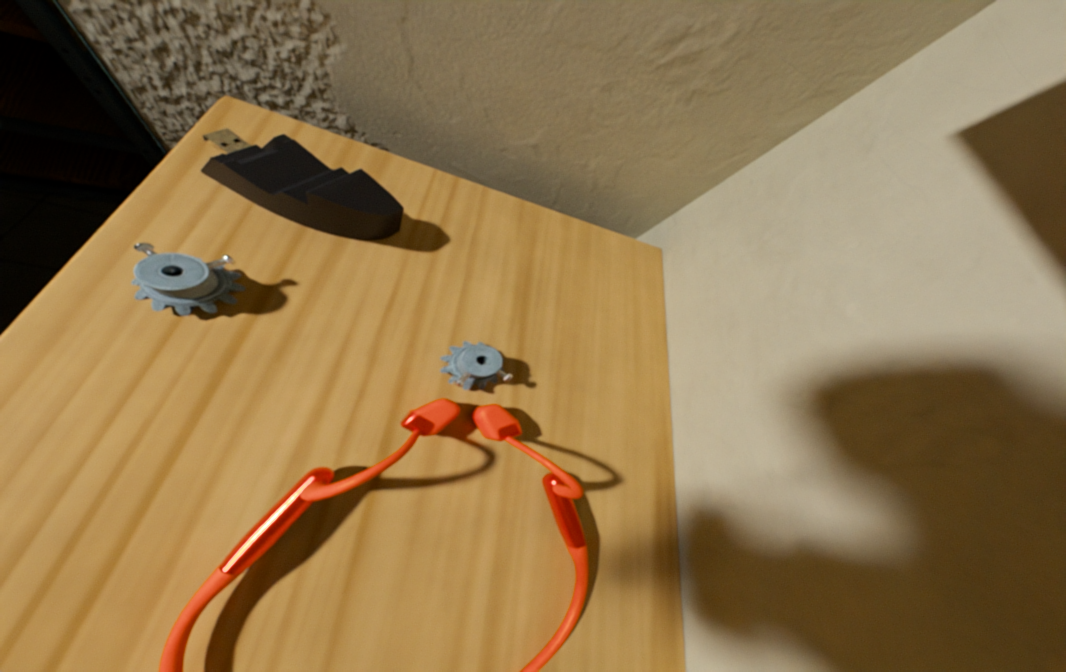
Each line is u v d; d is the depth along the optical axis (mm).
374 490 143
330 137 196
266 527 112
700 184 256
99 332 126
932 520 115
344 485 103
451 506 153
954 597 107
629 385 220
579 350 214
